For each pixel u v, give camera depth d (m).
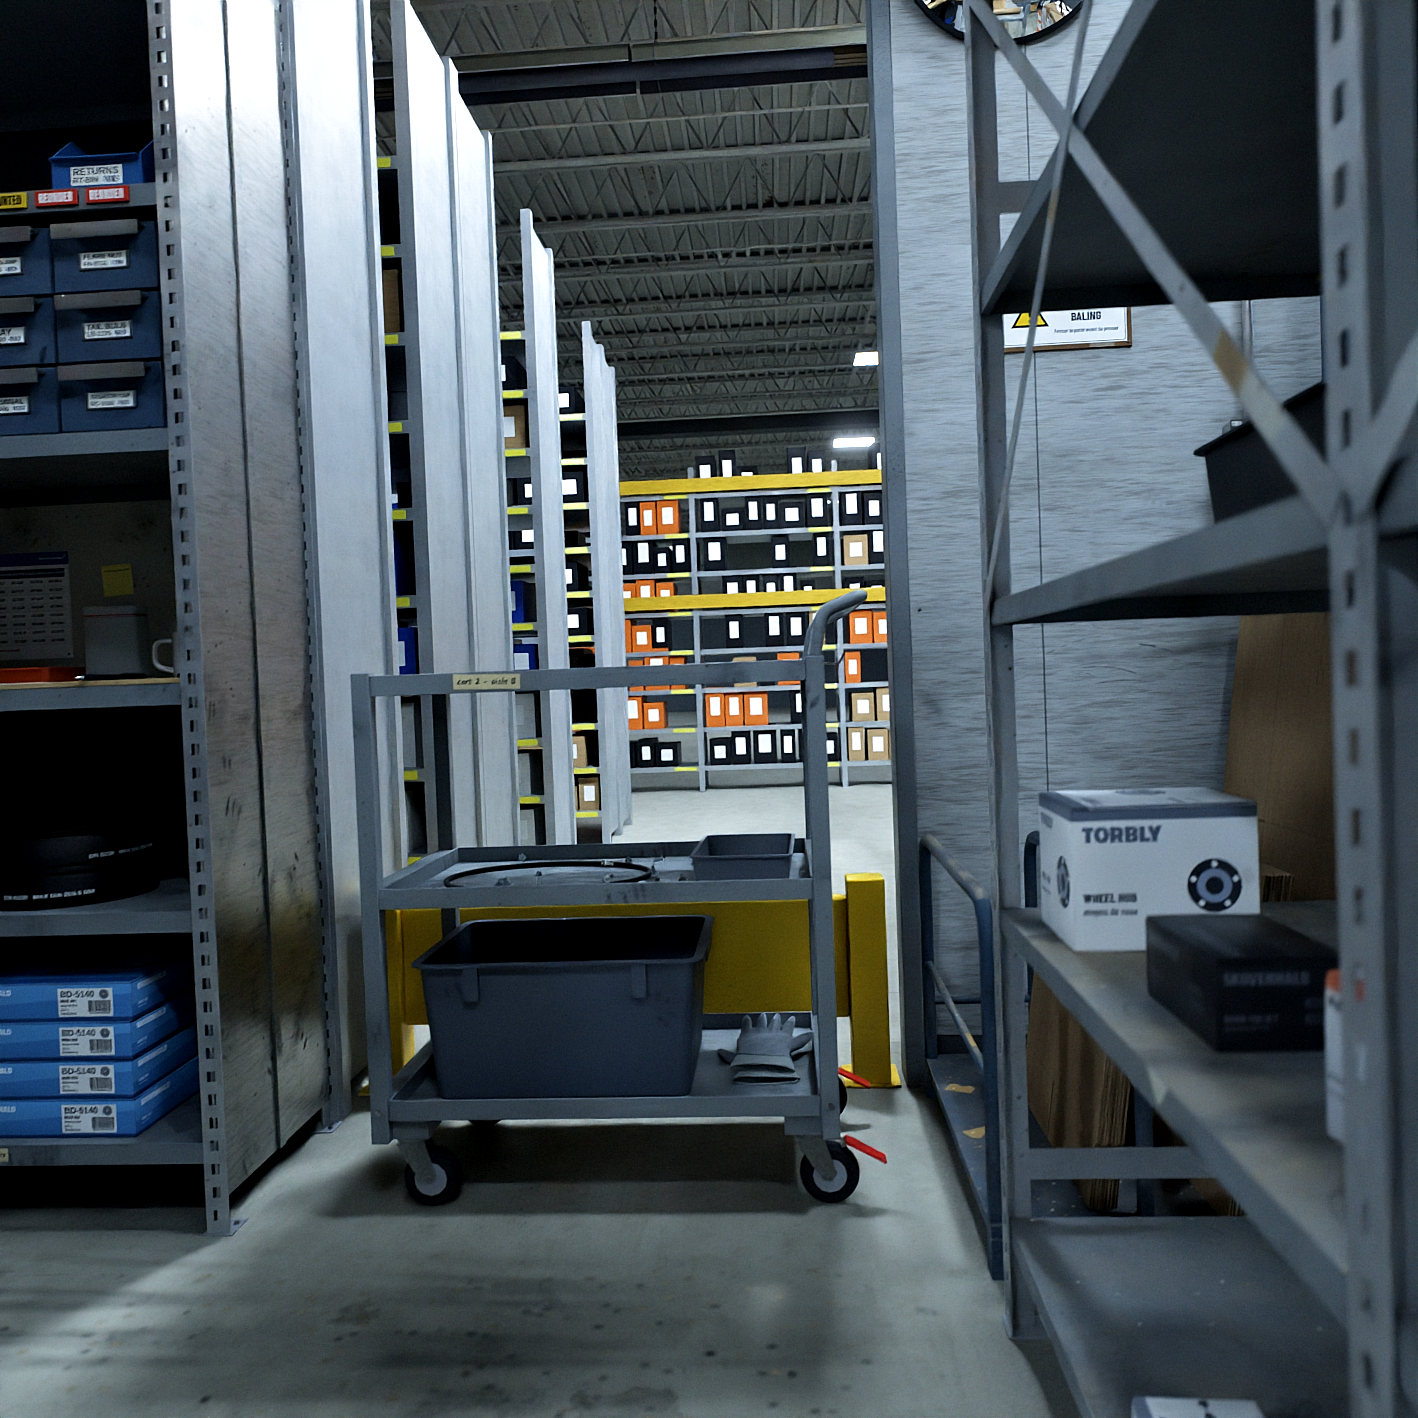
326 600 2.279
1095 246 1.284
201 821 1.790
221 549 1.887
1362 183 0.504
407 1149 1.861
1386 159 0.519
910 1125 2.133
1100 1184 1.610
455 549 3.274
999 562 1.440
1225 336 0.654
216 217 1.911
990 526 1.439
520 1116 1.809
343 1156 2.089
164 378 1.805
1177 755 2.274
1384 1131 0.514
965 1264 1.628
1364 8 0.518
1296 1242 0.618
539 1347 1.463
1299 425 1.102
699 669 1.772
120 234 1.770
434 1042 1.886
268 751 2.033
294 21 2.224
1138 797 1.270
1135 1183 1.691
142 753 2.262
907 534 2.298
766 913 2.365
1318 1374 1.117
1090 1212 1.606
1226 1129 0.741
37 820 2.280
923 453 2.290
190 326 1.811
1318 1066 0.849
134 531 2.233
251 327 2.026
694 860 1.909
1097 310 2.256
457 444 3.335
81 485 2.216
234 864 1.892
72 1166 2.090
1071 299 1.421
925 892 2.257
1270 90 0.945
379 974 1.815
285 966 2.070
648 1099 1.795
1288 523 0.597
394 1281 1.640
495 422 3.810
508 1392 1.373
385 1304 1.580
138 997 1.855
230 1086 1.851
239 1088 1.881
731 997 2.375
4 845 1.856
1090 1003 1.028
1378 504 0.507
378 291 2.653
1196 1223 1.426
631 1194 1.890
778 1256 1.670
